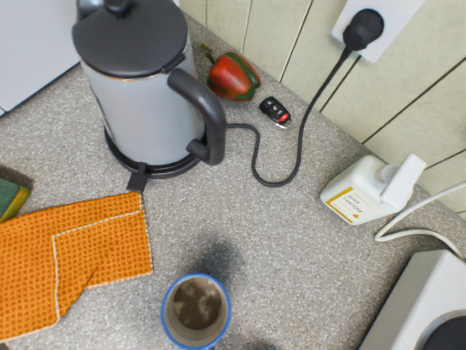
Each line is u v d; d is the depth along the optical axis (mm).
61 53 470
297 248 439
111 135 399
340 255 440
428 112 391
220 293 389
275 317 403
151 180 458
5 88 435
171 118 344
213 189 461
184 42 285
